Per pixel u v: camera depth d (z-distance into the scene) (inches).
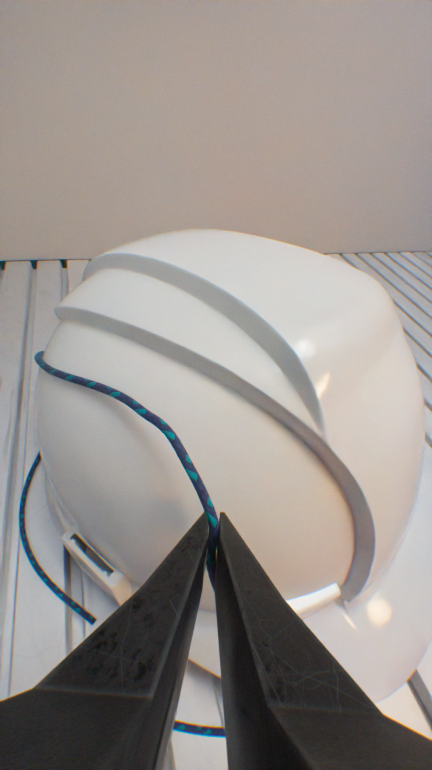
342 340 3.91
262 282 4.41
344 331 3.98
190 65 12.32
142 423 4.20
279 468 4.03
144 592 2.33
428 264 23.64
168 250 5.30
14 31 10.31
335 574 5.06
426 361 15.22
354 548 4.99
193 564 2.72
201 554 2.88
